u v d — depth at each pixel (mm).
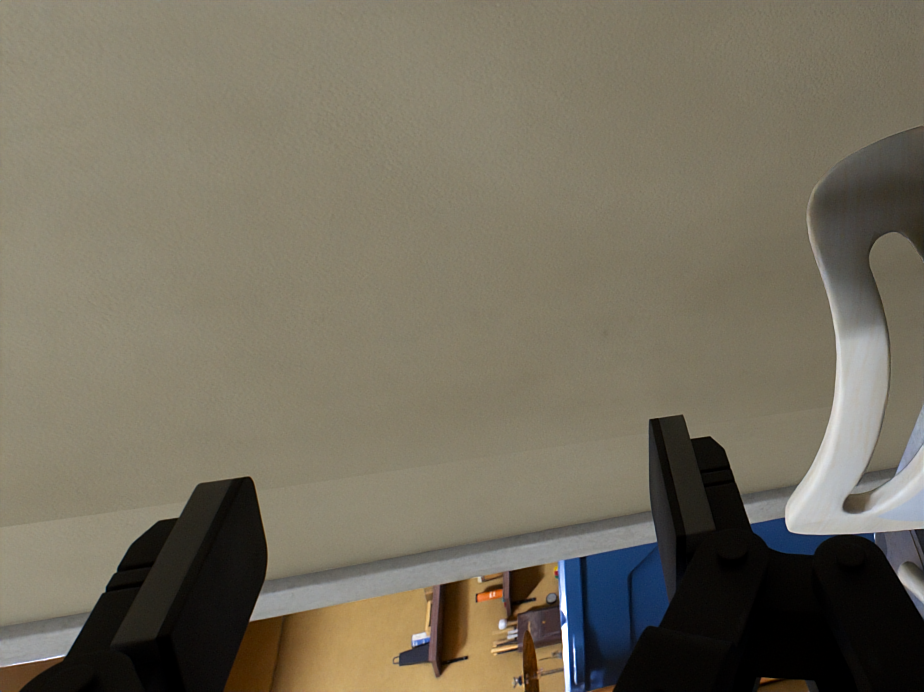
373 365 607
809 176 604
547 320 627
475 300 592
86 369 538
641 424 752
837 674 135
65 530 632
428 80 470
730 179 584
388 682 4679
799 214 627
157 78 429
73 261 485
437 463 705
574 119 514
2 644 680
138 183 464
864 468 232
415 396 642
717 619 122
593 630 1956
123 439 587
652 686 105
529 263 583
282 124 464
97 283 499
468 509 763
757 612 130
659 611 2027
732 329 698
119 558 671
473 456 713
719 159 569
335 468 672
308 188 495
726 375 739
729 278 653
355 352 594
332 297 555
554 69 487
